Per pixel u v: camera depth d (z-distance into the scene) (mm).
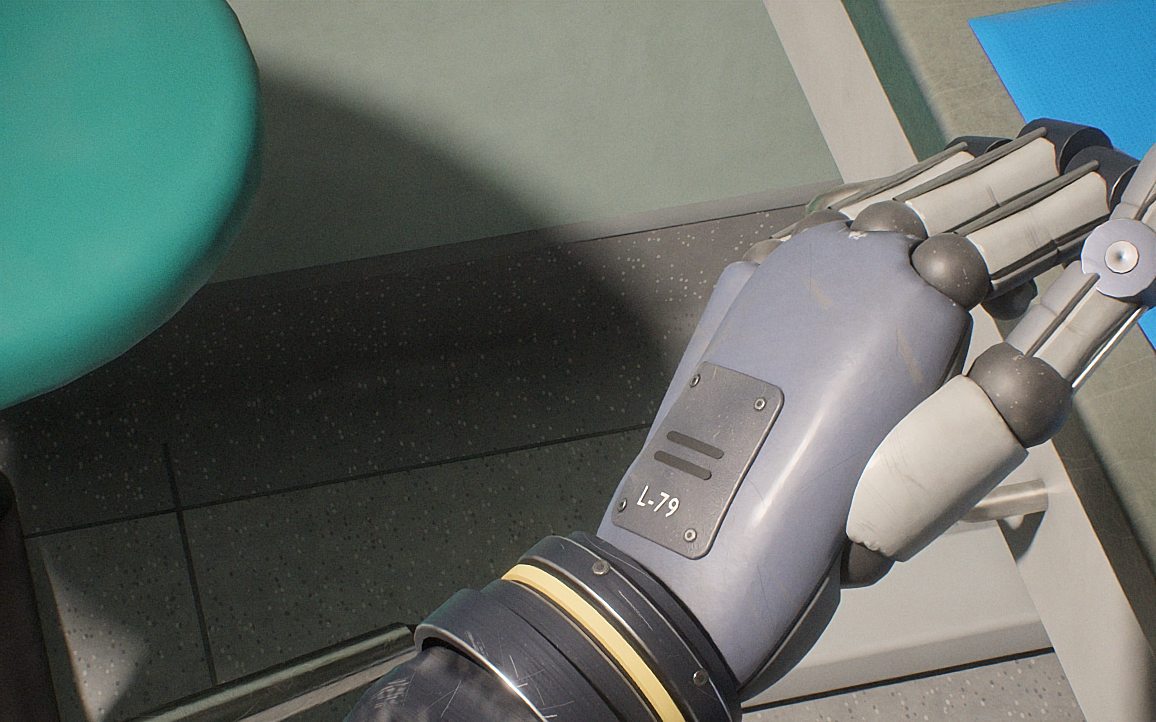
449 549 1934
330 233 1931
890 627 1832
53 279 1230
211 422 2005
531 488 1970
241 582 1913
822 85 1073
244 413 2010
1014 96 882
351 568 1922
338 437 1998
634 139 1938
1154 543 768
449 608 607
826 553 605
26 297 1223
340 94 1847
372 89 1850
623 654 594
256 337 1981
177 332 1959
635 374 2041
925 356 604
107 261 1239
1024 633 1849
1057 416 607
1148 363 810
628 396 2027
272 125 1851
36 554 1926
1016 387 604
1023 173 639
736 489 606
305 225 1921
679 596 608
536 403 2021
